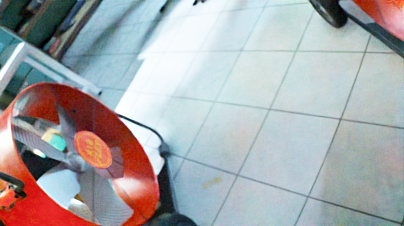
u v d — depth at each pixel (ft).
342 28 4.403
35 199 3.013
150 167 4.686
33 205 3.045
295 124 4.139
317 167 3.670
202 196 4.465
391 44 3.620
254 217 3.837
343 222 3.181
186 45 6.551
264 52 5.117
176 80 6.154
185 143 5.179
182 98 5.779
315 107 4.076
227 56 5.610
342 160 3.523
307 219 3.434
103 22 10.247
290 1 5.341
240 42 5.589
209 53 5.958
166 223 3.694
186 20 7.063
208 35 6.266
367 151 3.392
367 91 3.728
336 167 3.527
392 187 3.049
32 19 10.005
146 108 6.295
